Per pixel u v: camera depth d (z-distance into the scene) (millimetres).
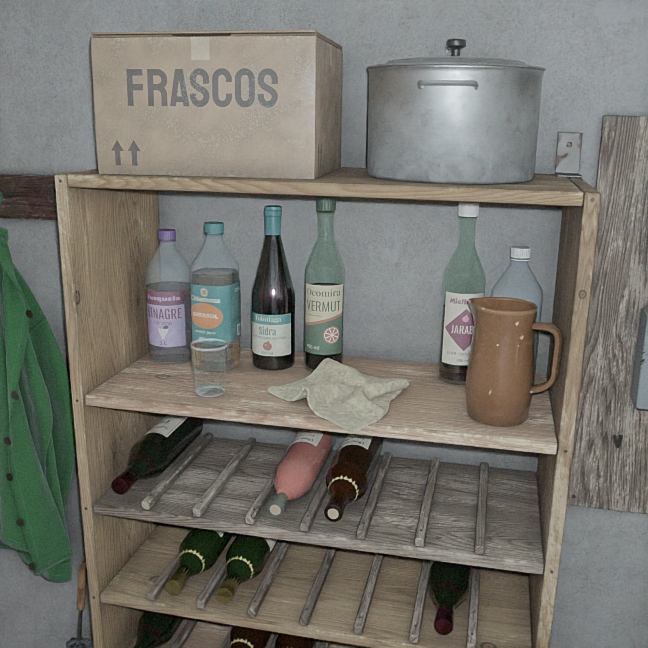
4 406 1502
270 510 1223
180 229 1489
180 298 1388
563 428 1082
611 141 1260
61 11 1429
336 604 1334
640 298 1314
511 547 1190
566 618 1520
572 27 1240
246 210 1449
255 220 1450
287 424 1183
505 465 1465
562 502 1111
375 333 1455
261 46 1077
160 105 1123
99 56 1121
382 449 1514
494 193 1019
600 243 1306
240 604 1330
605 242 1304
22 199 1528
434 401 1247
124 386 1295
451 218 1366
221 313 1343
